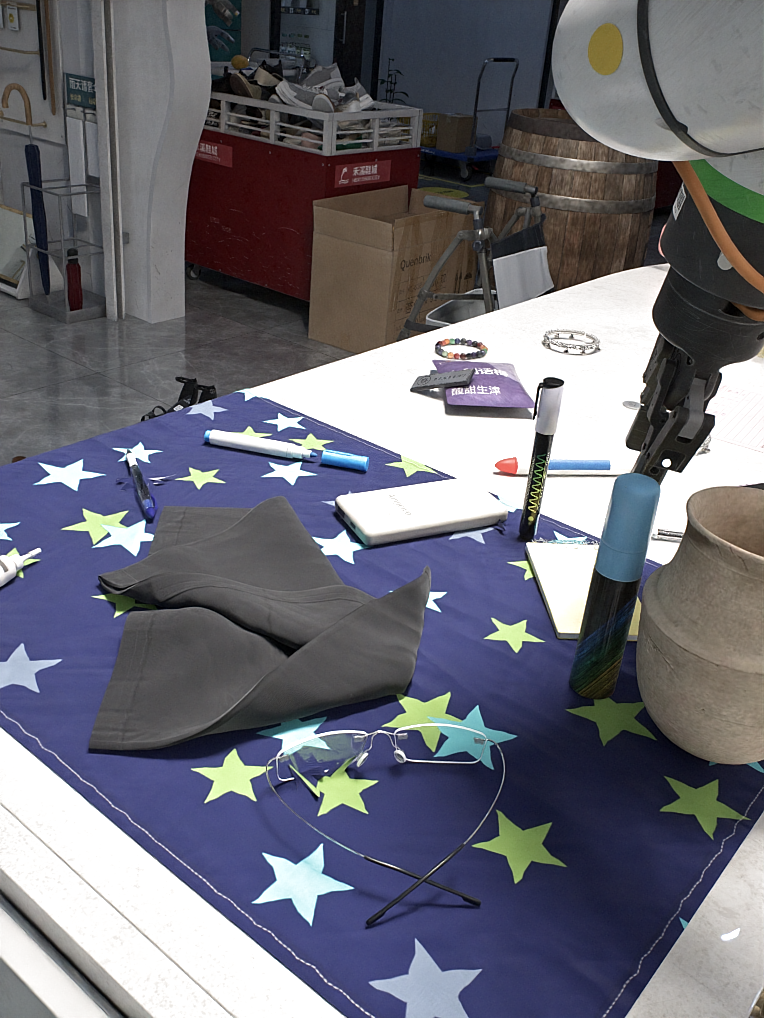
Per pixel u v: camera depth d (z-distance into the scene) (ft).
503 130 26.062
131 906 1.552
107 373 11.503
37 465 2.842
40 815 1.701
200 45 11.680
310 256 13.270
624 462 3.103
